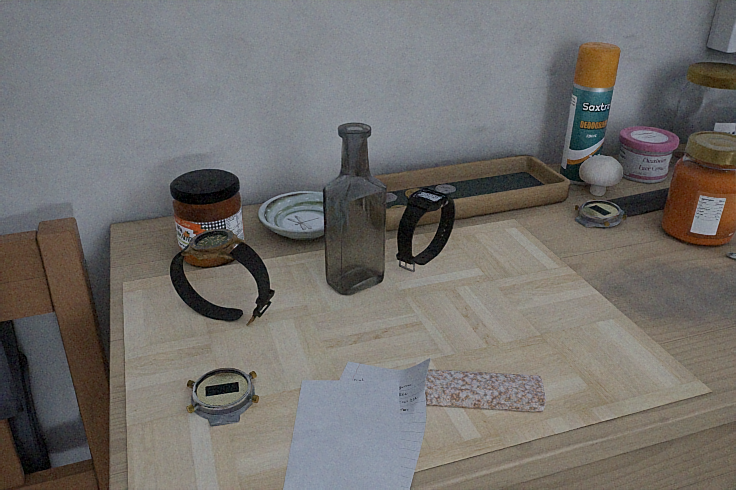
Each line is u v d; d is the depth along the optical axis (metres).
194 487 0.418
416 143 0.812
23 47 0.627
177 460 0.437
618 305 0.597
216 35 0.678
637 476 0.506
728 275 0.643
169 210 0.749
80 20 0.632
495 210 0.750
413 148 0.814
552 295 0.609
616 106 0.884
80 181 0.702
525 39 0.794
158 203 0.741
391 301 0.599
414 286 0.621
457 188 0.799
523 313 0.584
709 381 0.509
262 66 0.708
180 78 0.687
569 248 0.687
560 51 0.818
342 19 0.712
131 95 0.679
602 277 0.638
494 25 0.773
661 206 0.768
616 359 0.529
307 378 0.508
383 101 0.772
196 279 0.629
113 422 0.468
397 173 0.790
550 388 0.499
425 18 0.742
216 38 0.680
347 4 0.707
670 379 0.509
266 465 0.433
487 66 0.795
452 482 0.425
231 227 0.640
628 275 0.642
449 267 0.651
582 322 0.573
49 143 0.675
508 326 0.567
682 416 0.477
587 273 0.645
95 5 0.630
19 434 0.761
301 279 0.630
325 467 0.431
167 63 0.676
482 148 0.847
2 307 0.642
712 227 0.675
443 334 0.557
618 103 0.883
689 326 0.570
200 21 0.667
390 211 0.704
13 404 0.643
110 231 0.715
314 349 0.538
